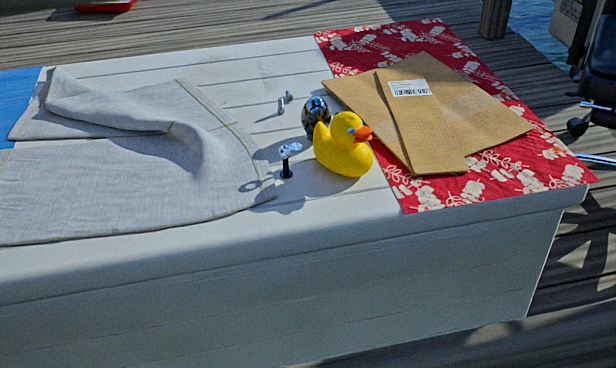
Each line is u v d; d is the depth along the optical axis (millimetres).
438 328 880
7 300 641
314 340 828
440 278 798
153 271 662
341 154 724
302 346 831
